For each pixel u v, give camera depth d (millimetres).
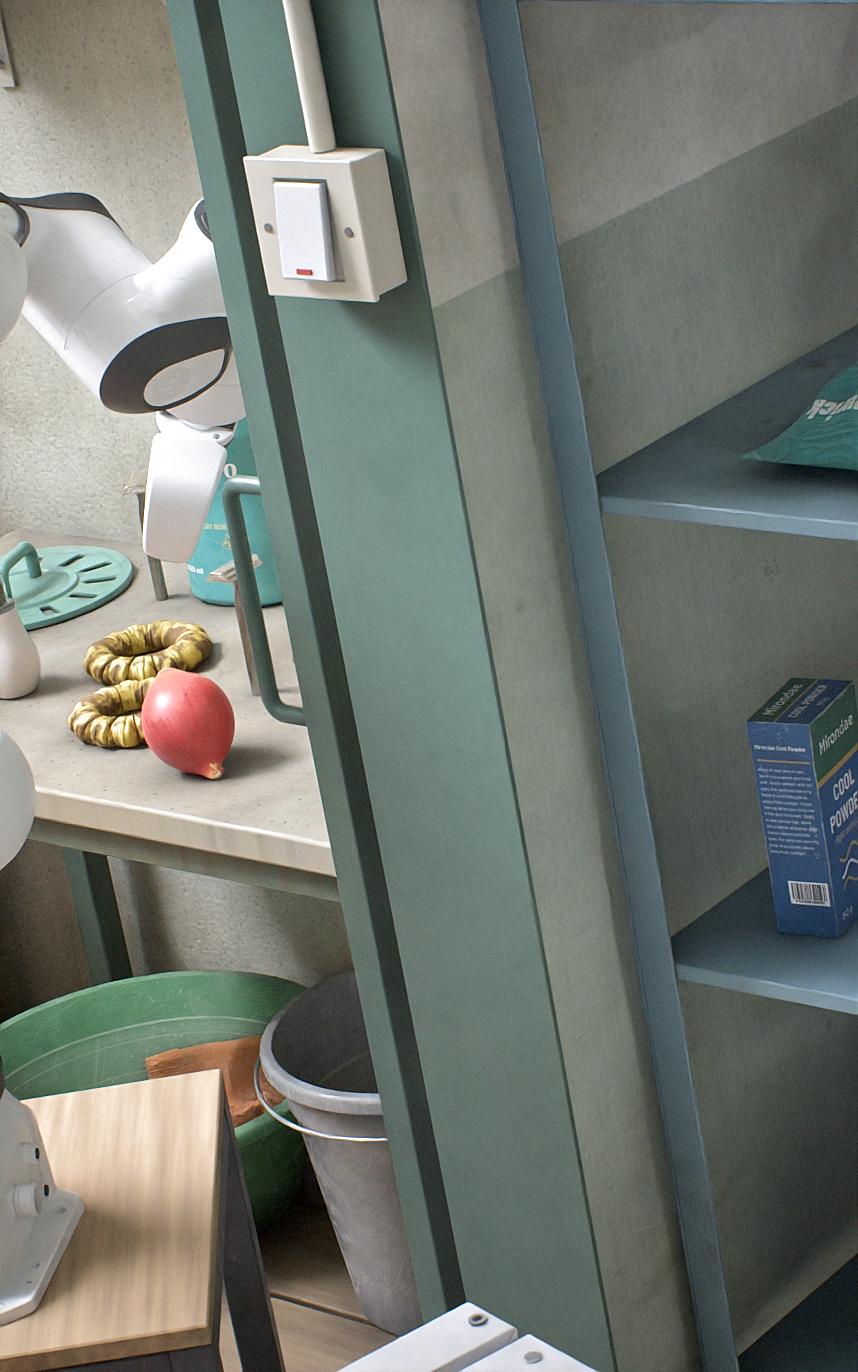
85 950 3730
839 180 2622
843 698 2481
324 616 2489
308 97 2286
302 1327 3258
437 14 2292
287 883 2893
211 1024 3597
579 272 2420
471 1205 2604
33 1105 2958
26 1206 2703
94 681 3214
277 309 2394
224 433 2994
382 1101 2621
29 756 3082
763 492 2342
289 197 2295
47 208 2844
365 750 2497
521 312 2382
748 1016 2649
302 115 2317
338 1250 3369
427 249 2309
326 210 2284
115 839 3004
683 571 2537
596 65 2410
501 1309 2626
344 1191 3162
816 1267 2749
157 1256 2709
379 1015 2589
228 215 2389
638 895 2494
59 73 3374
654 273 2478
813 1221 2739
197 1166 2823
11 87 3420
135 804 2954
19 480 3619
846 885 2498
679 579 2534
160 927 3740
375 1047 2604
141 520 3342
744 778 2614
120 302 2811
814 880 2485
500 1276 2613
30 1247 2731
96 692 3129
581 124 2406
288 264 2310
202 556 3315
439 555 2386
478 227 2342
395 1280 3179
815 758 2451
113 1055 3606
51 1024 3590
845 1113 2755
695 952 2511
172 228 3358
